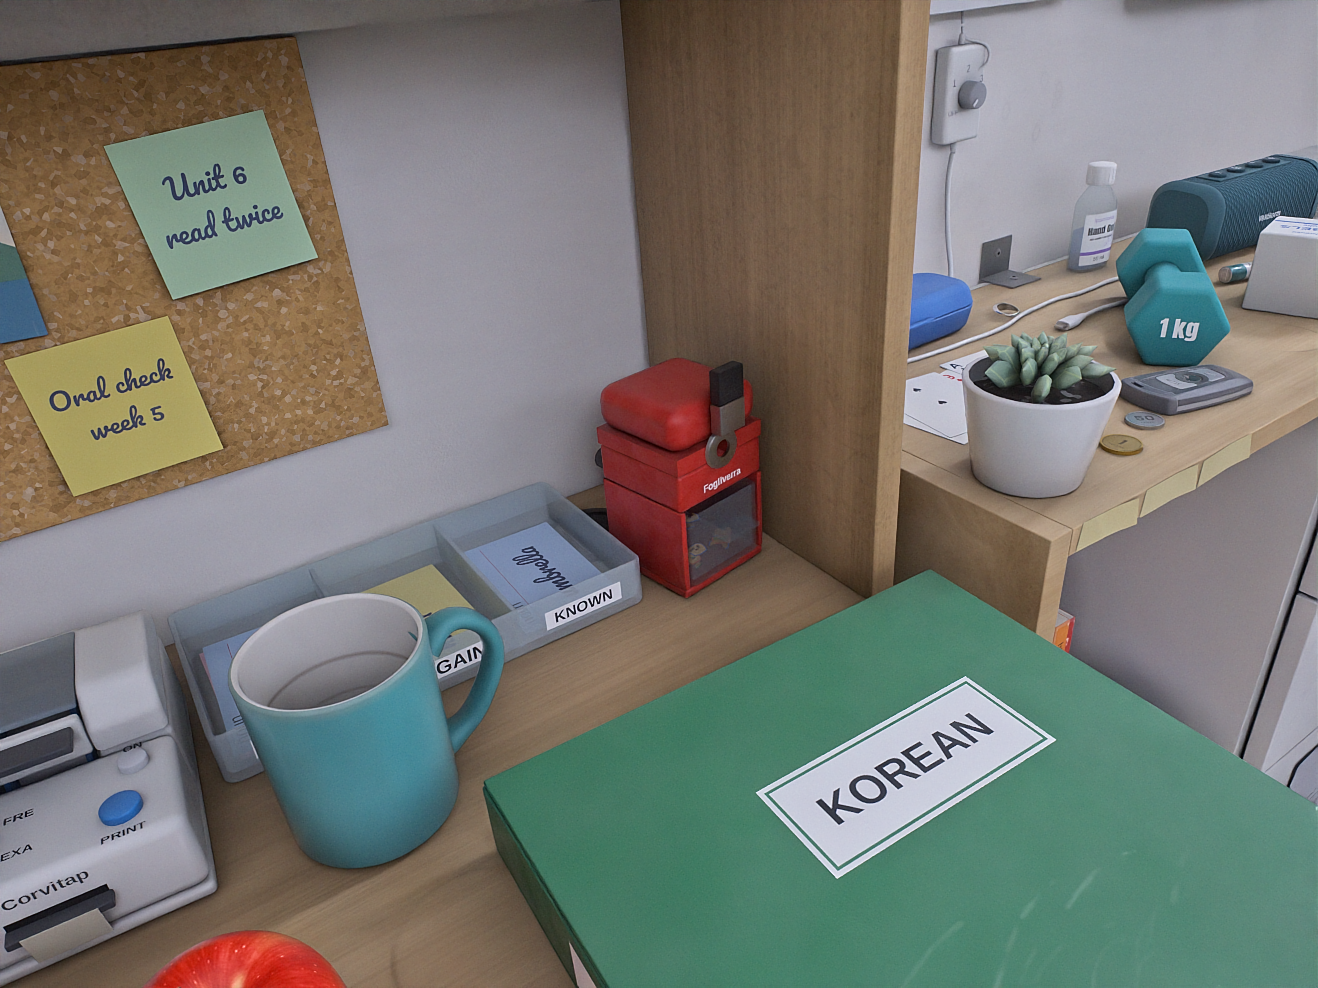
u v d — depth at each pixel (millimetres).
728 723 415
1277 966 302
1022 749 389
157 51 442
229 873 415
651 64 560
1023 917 323
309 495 589
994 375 509
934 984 305
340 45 501
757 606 558
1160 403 606
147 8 436
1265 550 738
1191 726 850
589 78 586
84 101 434
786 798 375
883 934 321
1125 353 699
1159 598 834
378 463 606
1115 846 345
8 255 439
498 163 574
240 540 575
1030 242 894
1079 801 364
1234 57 963
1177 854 341
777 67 472
